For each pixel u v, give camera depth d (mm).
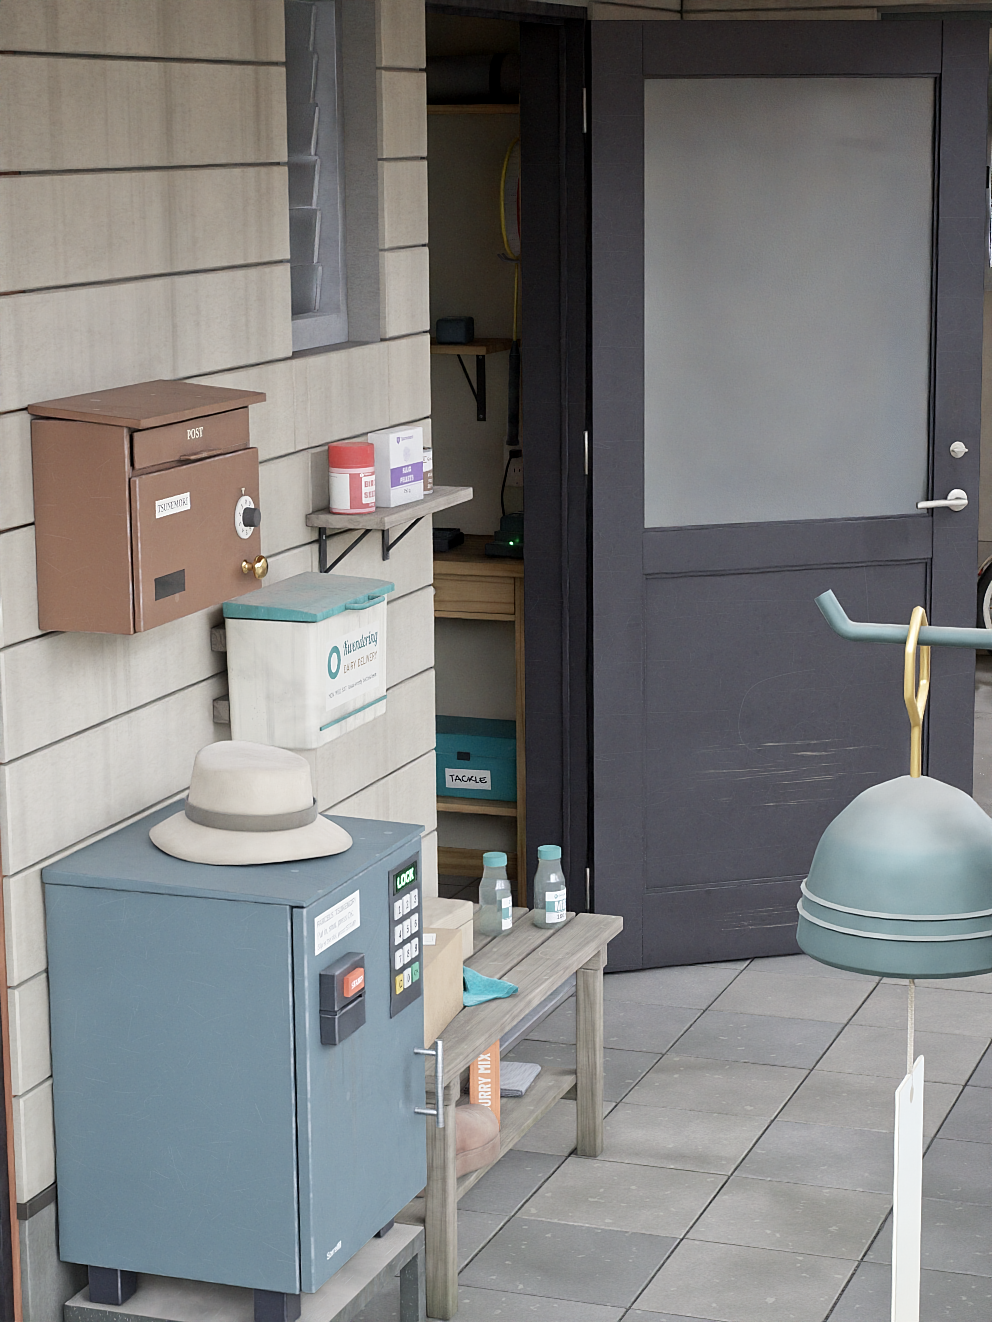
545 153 5870
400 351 4911
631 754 6065
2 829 3721
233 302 4268
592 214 5827
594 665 6004
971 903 823
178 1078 3783
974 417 6162
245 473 3977
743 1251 4631
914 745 843
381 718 4920
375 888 3900
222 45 4184
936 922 820
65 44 3740
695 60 5835
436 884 5219
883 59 5955
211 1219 3804
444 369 6754
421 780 5119
